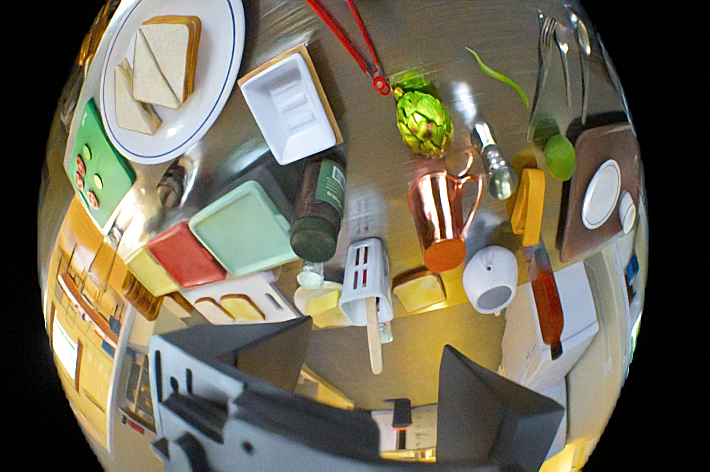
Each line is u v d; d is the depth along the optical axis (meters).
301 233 0.340
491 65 0.280
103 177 0.438
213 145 0.405
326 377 4.033
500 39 0.251
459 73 0.300
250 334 0.081
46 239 0.836
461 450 0.070
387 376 3.802
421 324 2.650
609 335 0.907
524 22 0.220
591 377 1.119
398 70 0.312
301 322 0.116
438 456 0.088
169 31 0.233
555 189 0.385
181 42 0.247
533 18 0.209
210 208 0.405
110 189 0.464
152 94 0.292
